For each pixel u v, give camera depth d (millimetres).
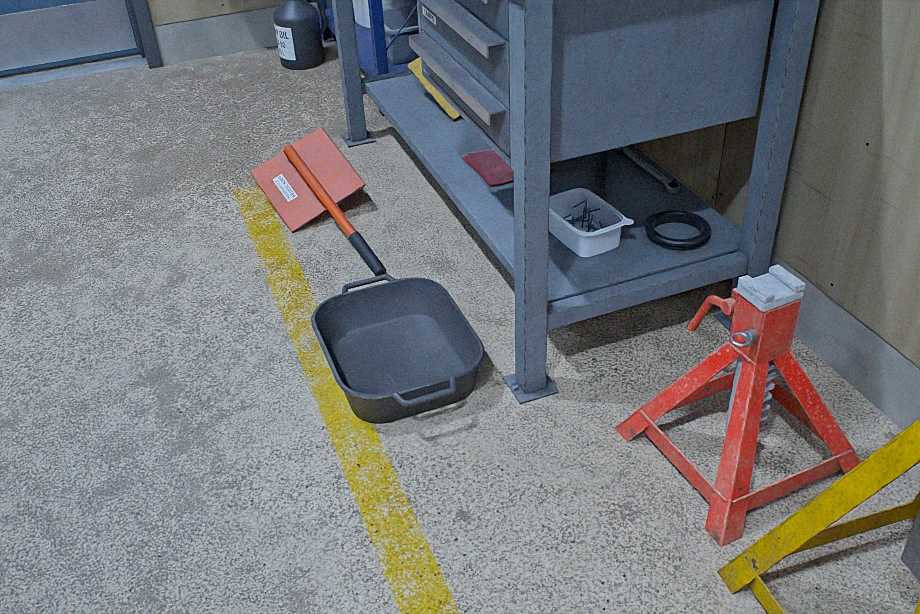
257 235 2464
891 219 1662
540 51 1473
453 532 1625
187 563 1597
